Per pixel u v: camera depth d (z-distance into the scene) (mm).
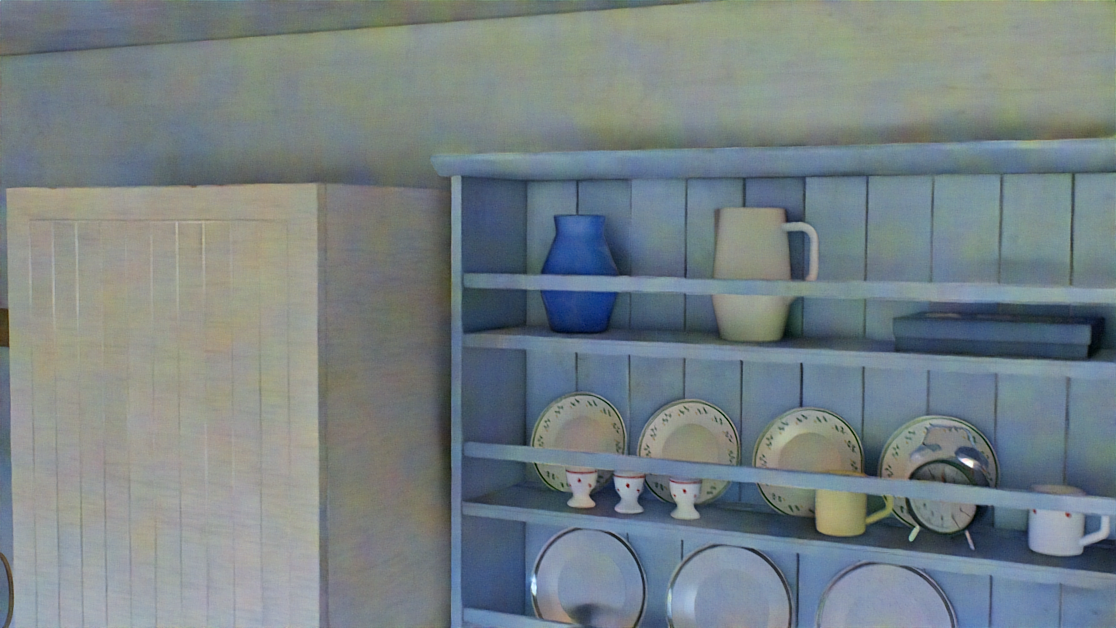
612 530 1980
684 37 2116
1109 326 1846
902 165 1748
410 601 2081
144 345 1999
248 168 2524
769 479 1868
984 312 1920
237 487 1932
